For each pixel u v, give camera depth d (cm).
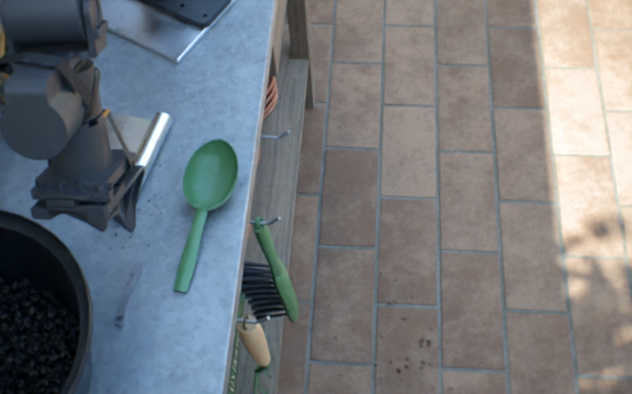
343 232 191.0
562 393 167.6
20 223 82.8
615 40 218.8
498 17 225.7
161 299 89.5
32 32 68.6
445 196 194.9
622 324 175.0
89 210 74.1
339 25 227.1
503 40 220.9
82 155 74.3
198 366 85.1
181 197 96.6
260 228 104.2
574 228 188.4
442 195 195.1
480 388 169.1
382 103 211.6
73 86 67.9
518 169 198.0
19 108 65.0
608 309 177.0
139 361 85.7
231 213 95.1
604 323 175.4
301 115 185.3
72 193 74.0
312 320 179.5
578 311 177.2
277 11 122.8
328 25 227.6
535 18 224.8
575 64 215.0
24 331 87.9
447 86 213.2
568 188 194.3
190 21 110.6
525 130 204.2
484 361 172.1
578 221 189.3
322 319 179.3
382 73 217.1
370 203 194.9
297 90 189.4
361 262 186.4
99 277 91.4
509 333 175.3
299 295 182.7
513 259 184.8
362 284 183.4
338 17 228.8
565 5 226.7
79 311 82.9
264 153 180.1
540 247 186.1
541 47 219.1
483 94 211.2
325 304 181.2
